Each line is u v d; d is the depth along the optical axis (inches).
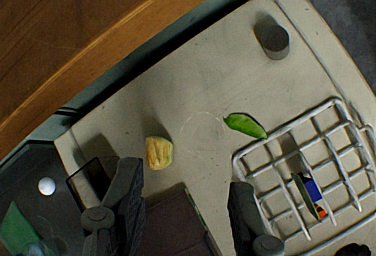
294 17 20.80
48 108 4.78
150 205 22.93
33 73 4.22
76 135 25.12
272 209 20.48
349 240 18.77
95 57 4.28
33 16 4.33
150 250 22.66
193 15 24.20
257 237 5.69
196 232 21.78
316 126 20.02
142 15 3.98
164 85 23.20
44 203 30.96
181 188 22.35
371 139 18.85
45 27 4.22
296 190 20.12
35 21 4.30
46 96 4.44
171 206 22.42
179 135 22.64
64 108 26.59
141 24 4.16
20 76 4.30
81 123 25.04
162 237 22.46
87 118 24.90
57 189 30.53
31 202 31.52
